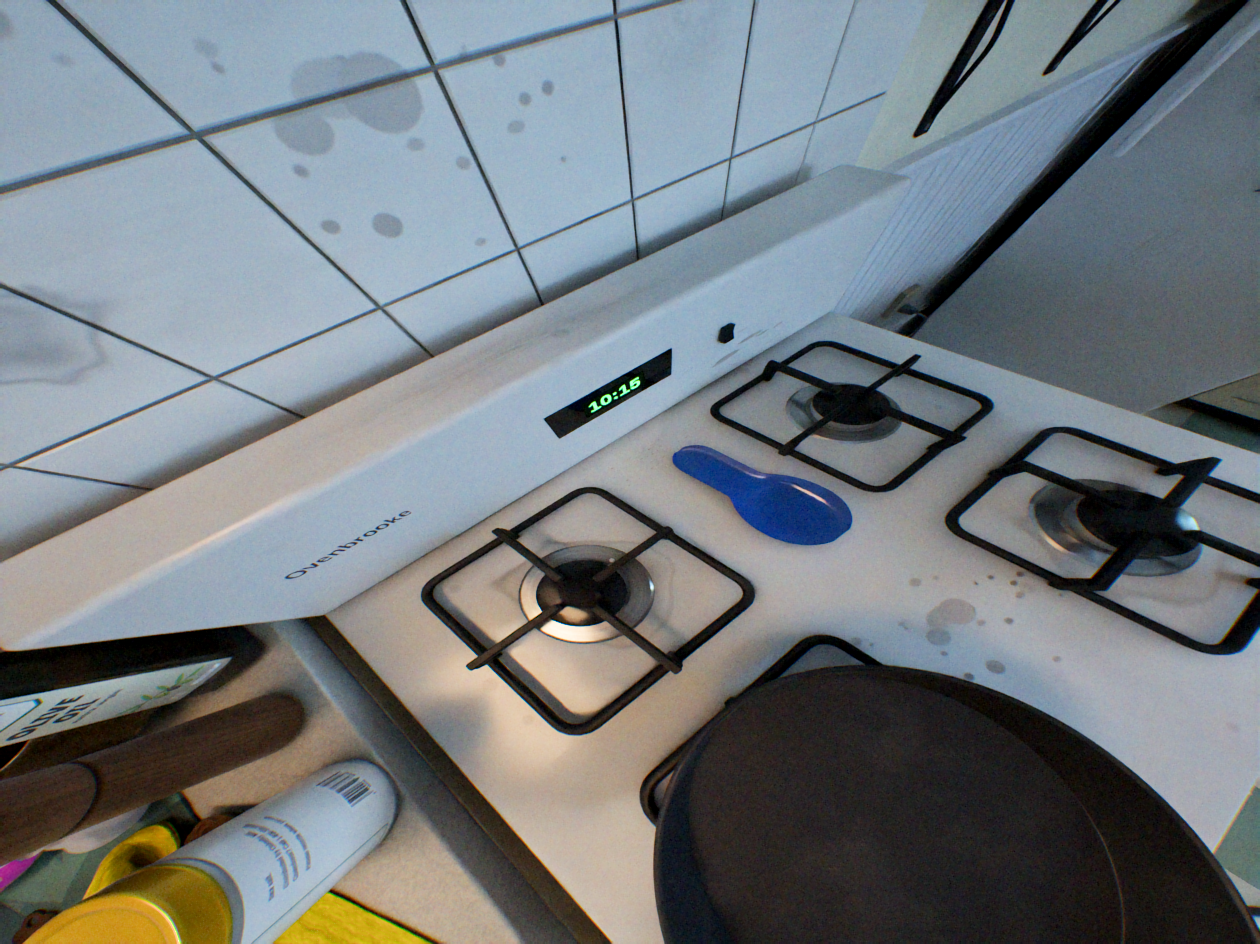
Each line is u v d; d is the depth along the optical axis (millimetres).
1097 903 214
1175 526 334
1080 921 211
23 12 116
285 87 156
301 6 143
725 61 254
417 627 360
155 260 174
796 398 462
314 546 268
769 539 379
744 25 243
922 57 369
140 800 217
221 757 252
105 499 247
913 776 247
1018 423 426
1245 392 1164
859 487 386
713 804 247
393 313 259
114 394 205
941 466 406
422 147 197
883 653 322
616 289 301
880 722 262
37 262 155
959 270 1317
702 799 249
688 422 459
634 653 335
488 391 255
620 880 264
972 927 213
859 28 295
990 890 219
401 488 274
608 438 428
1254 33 621
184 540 213
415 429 243
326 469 232
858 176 364
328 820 234
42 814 182
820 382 426
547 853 273
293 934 246
